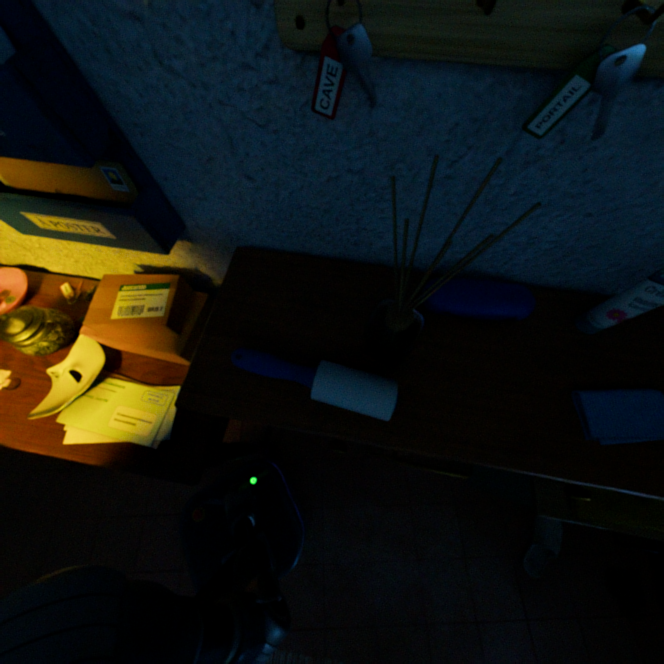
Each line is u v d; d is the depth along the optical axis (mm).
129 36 238
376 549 1136
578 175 279
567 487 394
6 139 279
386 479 1238
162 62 252
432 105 246
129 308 509
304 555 1131
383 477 1242
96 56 257
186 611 302
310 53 227
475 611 1056
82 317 603
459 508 1191
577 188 291
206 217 436
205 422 565
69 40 249
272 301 422
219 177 360
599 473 323
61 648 196
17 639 193
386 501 1204
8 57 249
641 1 163
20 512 1203
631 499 772
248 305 419
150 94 280
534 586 1083
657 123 230
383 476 1243
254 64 241
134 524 1181
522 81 220
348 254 458
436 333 397
